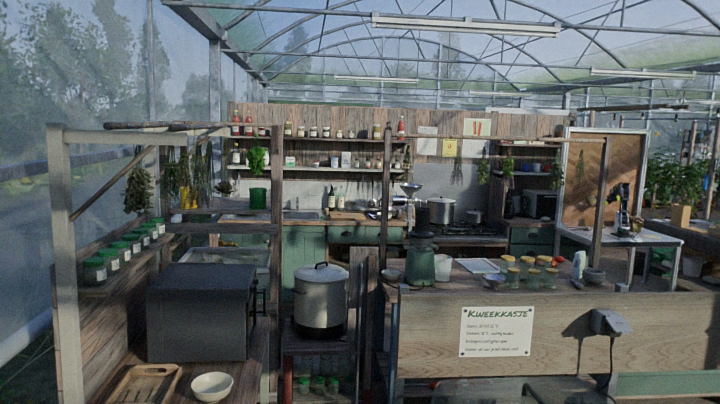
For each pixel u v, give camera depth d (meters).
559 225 4.671
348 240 4.604
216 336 2.012
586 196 4.706
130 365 2.001
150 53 2.904
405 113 5.062
